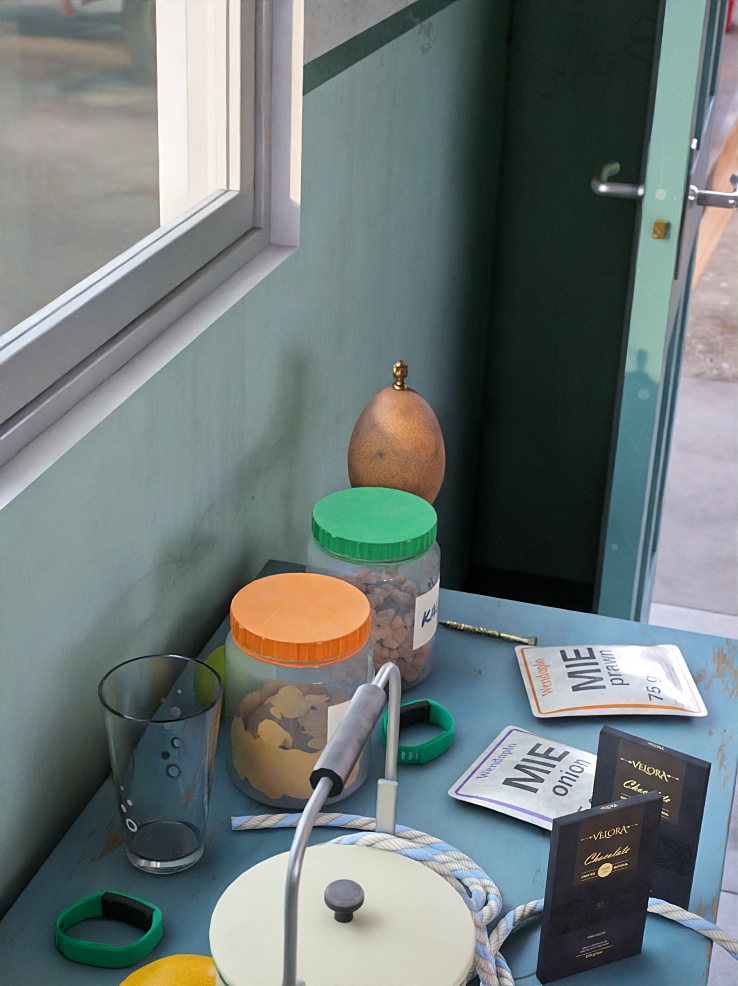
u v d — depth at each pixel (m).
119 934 1.103
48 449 1.150
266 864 0.920
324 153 1.641
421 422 1.415
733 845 2.362
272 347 1.574
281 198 1.591
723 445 3.681
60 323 1.193
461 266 2.401
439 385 2.379
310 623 1.195
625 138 2.517
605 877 1.054
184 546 1.418
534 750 1.281
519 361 2.723
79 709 1.244
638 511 1.860
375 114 1.806
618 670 1.387
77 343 1.227
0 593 1.081
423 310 2.197
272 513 1.660
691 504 3.395
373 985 0.830
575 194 2.577
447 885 0.909
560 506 2.815
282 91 1.545
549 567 2.871
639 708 1.355
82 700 1.247
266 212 1.586
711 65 2.027
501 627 1.496
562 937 1.061
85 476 1.187
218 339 1.420
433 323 2.272
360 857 0.925
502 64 2.466
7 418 1.134
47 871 1.160
